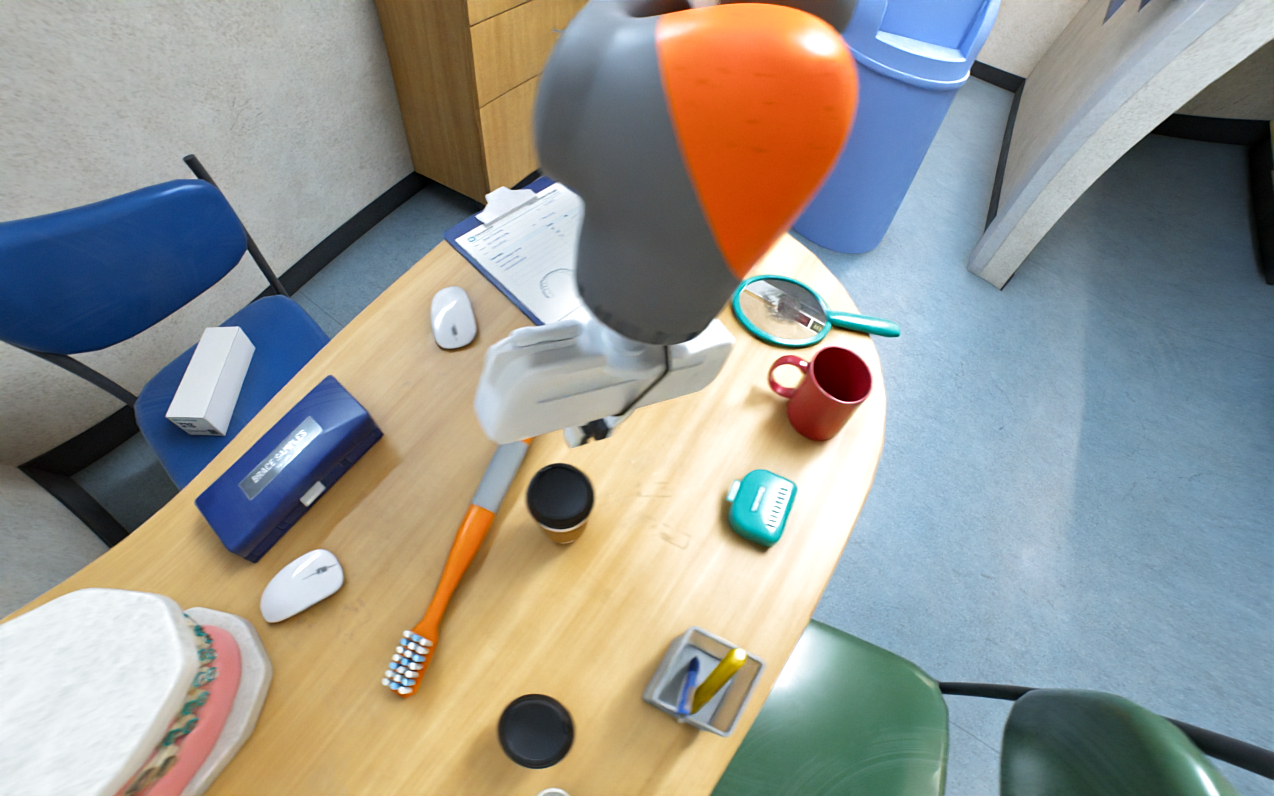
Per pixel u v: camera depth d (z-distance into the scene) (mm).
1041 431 1594
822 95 212
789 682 742
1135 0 1855
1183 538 1415
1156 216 2365
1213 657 1245
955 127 2662
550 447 650
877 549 1361
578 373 355
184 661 365
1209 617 1297
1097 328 1888
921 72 1305
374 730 463
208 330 920
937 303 1864
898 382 1657
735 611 560
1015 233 1749
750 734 699
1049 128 1848
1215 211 2399
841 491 642
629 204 256
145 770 373
